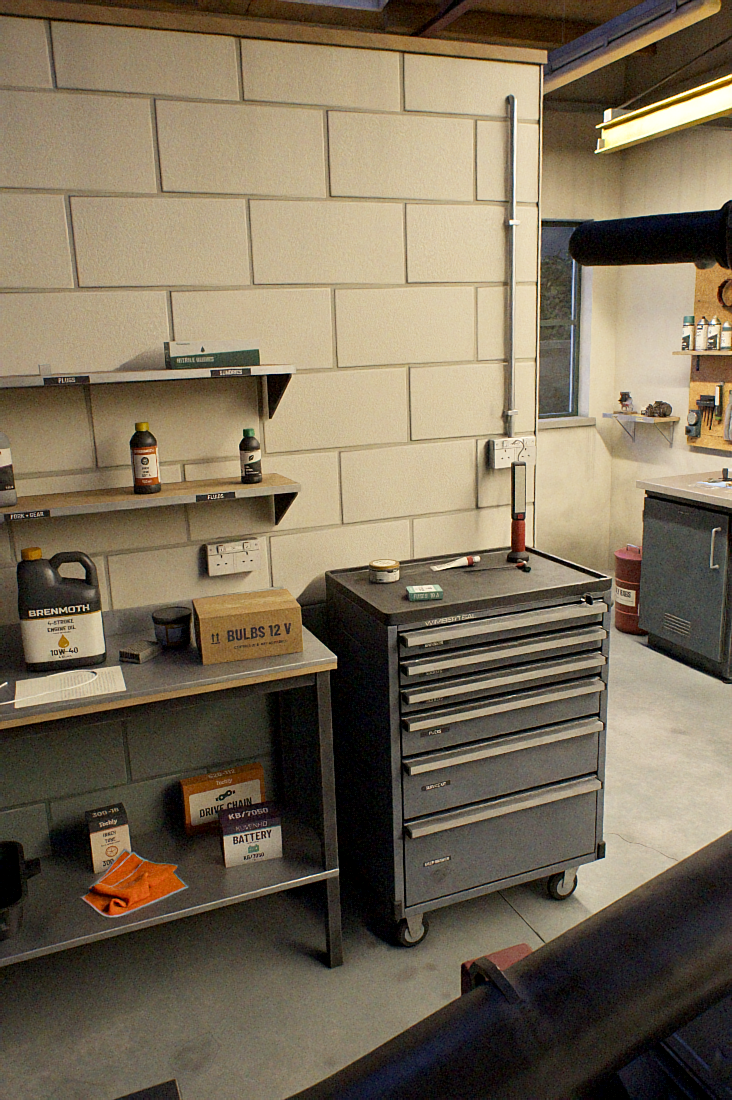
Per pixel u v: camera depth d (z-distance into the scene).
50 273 2.110
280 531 2.475
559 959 0.277
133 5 4.325
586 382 5.830
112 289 2.174
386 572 2.404
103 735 2.401
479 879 2.389
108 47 2.055
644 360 5.567
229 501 2.397
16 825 2.363
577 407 5.944
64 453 2.208
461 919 2.523
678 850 2.818
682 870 0.298
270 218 2.279
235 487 2.204
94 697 1.930
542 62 2.459
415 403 2.545
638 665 4.378
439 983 2.277
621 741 3.578
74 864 2.343
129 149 2.119
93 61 2.049
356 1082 0.258
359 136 2.321
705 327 4.898
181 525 2.361
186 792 2.421
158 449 2.295
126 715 1.988
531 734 2.347
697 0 3.094
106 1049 2.102
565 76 3.849
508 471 2.712
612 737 3.616
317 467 2.473
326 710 2.172
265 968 2.355
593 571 2.411
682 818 3.001
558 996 0.267
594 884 2.661
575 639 2.301
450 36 4.698
